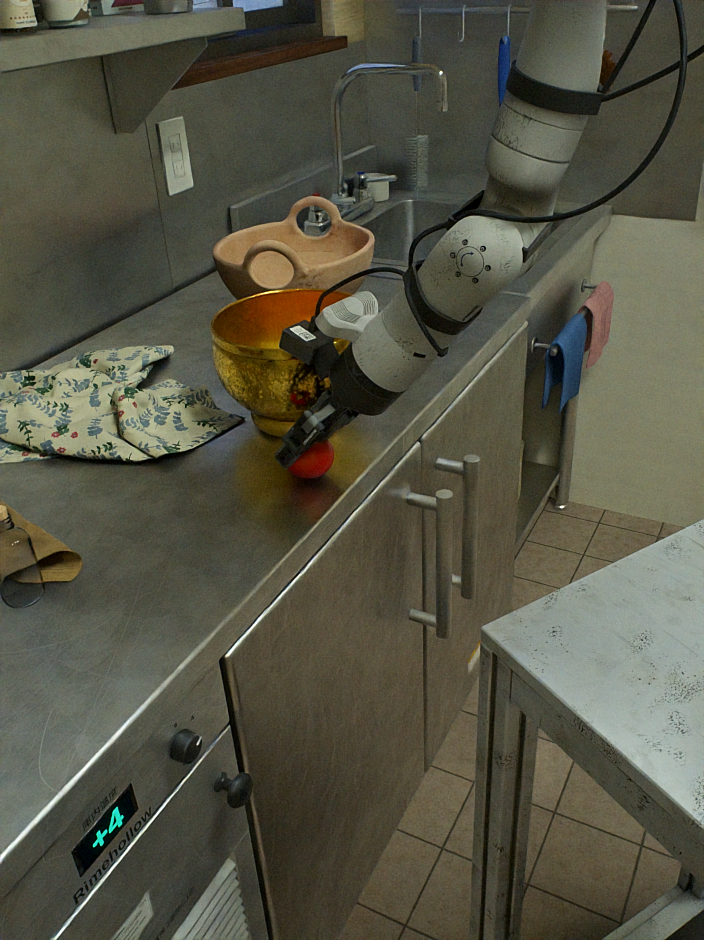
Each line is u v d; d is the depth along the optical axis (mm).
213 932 898
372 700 1165
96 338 1374
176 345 1335
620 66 650
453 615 1425
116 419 1091
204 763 807
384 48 1971
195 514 931
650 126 1792
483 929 940
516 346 1426
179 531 905
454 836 1480
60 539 902
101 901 705
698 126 1751
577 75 648
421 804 1538
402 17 1919
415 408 1118
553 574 2073
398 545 1131
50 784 635
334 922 1215
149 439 1035
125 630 776
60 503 962
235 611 794
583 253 1835
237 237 1476
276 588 854
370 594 1079
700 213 1831
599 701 648
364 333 844
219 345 999
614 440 2185
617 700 648
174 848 791
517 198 753
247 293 1348
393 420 1093
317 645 969
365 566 1046
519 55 671
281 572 856
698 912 1194
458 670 1524
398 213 2008
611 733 621
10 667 742
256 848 954
